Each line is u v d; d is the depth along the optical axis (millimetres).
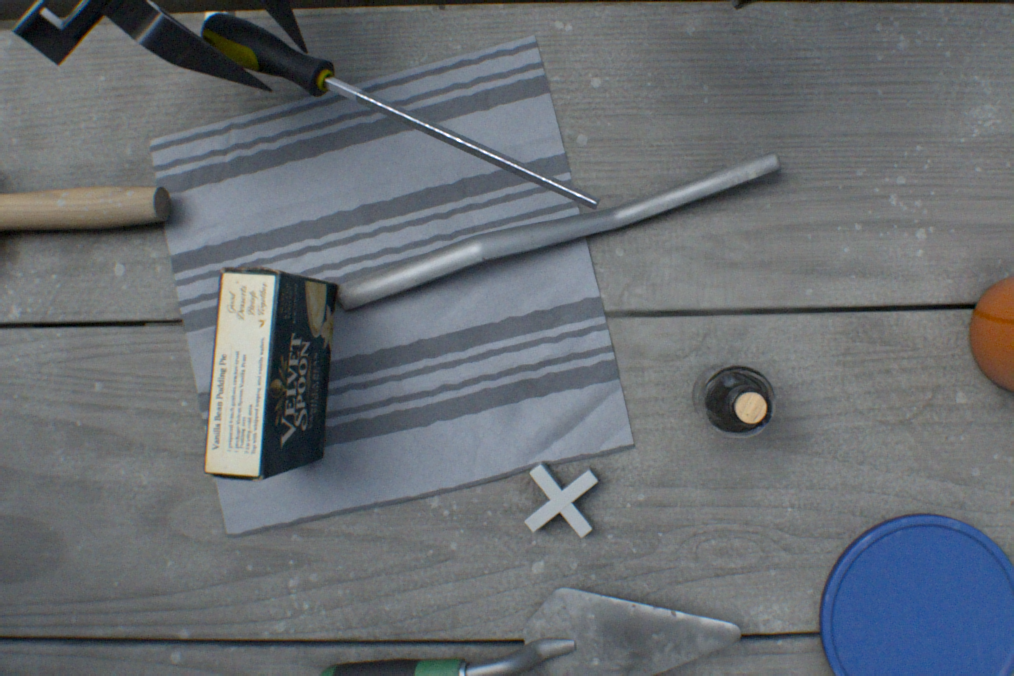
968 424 517
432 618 509
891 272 524
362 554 512
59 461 516
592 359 519
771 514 513
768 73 533
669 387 519
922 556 504
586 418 516
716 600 509
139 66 534
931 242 525
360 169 527
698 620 470
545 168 527
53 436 517
